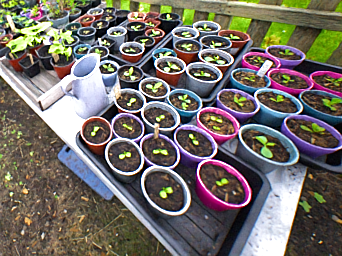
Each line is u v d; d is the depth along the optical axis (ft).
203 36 2.495
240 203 1.175
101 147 1.670
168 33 2.975
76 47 2.900
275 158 1.316
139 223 3.114
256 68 1.908
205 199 1.303
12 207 3.671
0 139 4.920
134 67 2.269
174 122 1.616
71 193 3.646
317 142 1.319
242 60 2.036
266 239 1.184
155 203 1.243
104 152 1.768
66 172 3.960
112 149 1.569
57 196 3.655
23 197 3.767
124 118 1.802
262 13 3.006
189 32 2.590
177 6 3.911
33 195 3.754
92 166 1.742
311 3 2.669
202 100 1.828
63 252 3.030
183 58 2.295
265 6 2.965
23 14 4.400
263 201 1.211
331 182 3.022
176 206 1.209
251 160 1.390
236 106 1.668
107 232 3.109
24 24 3.778
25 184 3.945
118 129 1.729
